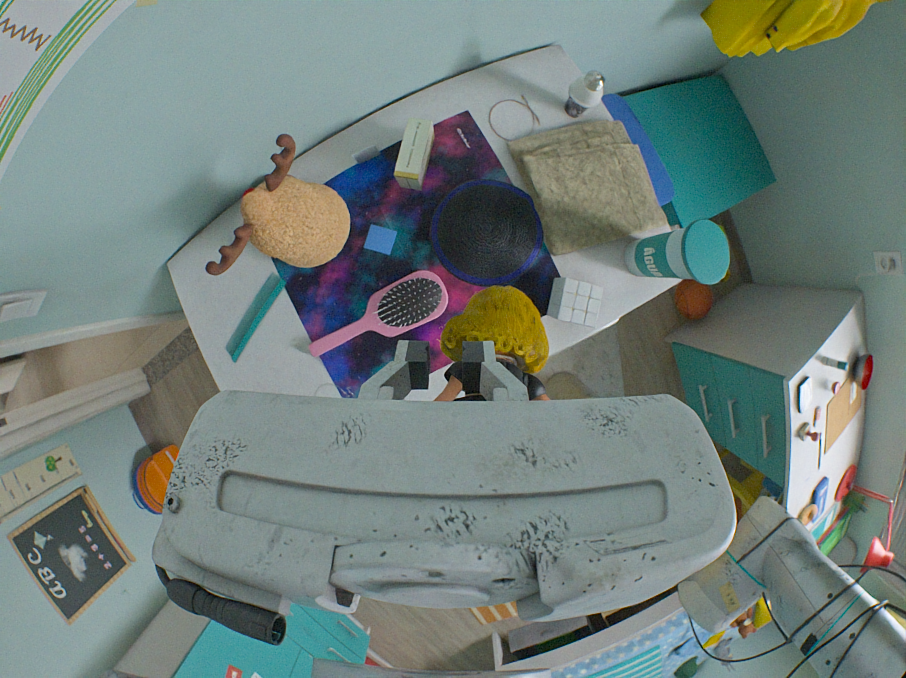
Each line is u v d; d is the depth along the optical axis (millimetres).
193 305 514
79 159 180
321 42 272
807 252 773
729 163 773
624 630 1150
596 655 1101
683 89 747
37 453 663
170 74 188
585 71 595
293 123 397
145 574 916
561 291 445
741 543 295
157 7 111
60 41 63
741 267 1211
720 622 249
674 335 1244
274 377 525
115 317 535
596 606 74
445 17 310
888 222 346
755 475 921
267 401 122
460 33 355
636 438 105
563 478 96
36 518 506
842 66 251
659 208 458
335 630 1297
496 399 134
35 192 152
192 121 270
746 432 836
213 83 239
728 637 1009
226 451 102
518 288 495
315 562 75
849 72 239
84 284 356
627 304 494
